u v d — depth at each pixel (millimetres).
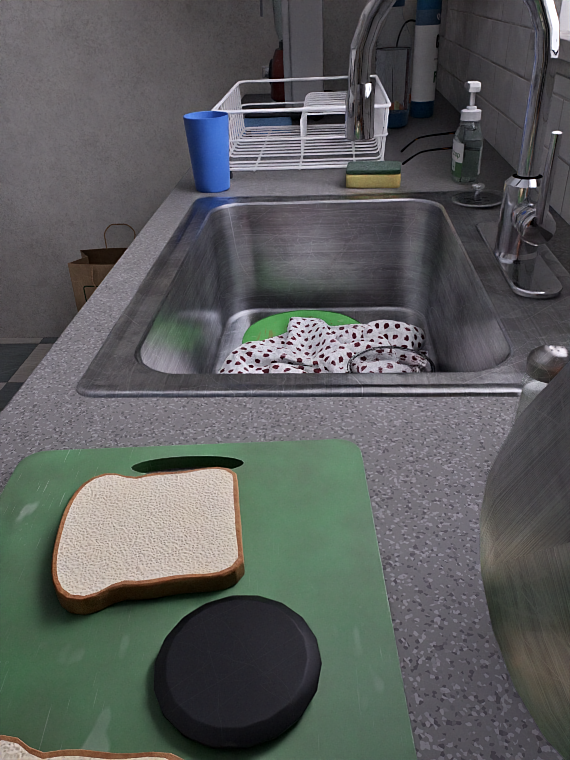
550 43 683
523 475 82
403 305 1144
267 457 481
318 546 403
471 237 892
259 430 530
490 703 324
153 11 2077
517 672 84
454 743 308
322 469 467
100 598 364
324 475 461
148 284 795
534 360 448
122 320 711
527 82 1118
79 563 382
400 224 1082
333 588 375
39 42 2146
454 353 872
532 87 712
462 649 350
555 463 75
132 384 596
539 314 682
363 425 529
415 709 323
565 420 76
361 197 1081
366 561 391
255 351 945
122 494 433
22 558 406
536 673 78
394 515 439
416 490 459
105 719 314
